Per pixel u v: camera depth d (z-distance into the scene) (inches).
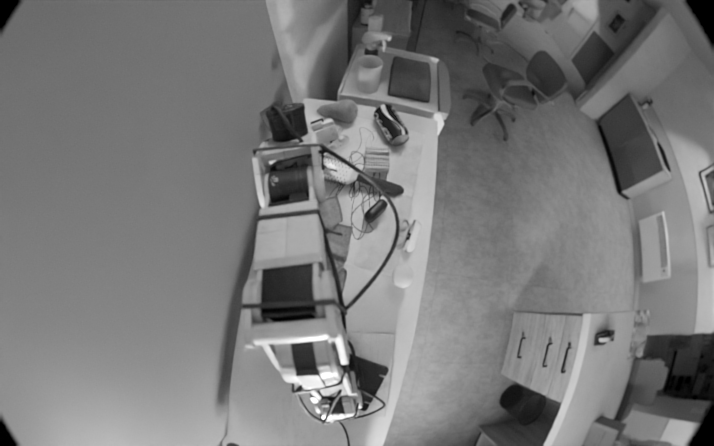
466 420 44.01
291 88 21.66
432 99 28.77
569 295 52.89
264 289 7.47
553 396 24.99
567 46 90.28
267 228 8.95
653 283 39.83
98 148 4.42
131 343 6.55
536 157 65.84
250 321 6.62
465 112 69.42
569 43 86.74
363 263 20.78
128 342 6.37
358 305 19.81
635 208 57.70
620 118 55.33
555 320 33.61
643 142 42.59
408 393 47.15
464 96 69.83
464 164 63.64
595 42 59.73
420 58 31.35
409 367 49.11
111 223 5.71
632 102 43.73
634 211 58.39
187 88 7.98
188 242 11.10
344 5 28.51
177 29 5.57
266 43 12.86
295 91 22.94
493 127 68.25
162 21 4.58
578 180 64.42
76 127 3.19
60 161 2.91
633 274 53.51
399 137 22.32
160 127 7.27
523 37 94.98
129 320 6.65
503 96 50.88
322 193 10.74
